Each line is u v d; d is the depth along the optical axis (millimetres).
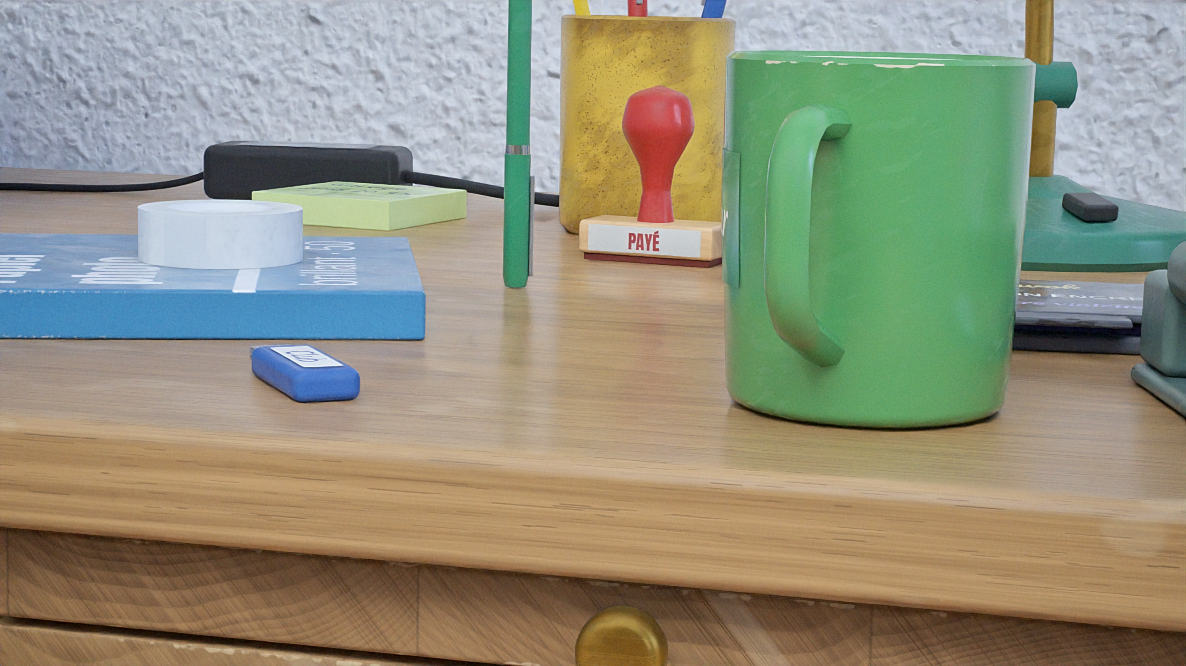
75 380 597
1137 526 478
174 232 719
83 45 1297
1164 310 604
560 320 729
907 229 538
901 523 491
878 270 540
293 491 527
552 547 513
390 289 679
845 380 547
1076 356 678
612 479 507
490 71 1237
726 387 586
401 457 520
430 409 567
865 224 538
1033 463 517
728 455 518
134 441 536
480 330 703
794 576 499
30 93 1310
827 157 538
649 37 961
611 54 967
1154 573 479
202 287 674
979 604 490
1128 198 1160
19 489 546
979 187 543
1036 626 506
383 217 995
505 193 802
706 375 628
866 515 493
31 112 1312
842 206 539
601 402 582
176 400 571
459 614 542
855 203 538
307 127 1270
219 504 533
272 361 590
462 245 944
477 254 912
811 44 1190
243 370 619
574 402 581
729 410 575
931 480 495
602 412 568
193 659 564
